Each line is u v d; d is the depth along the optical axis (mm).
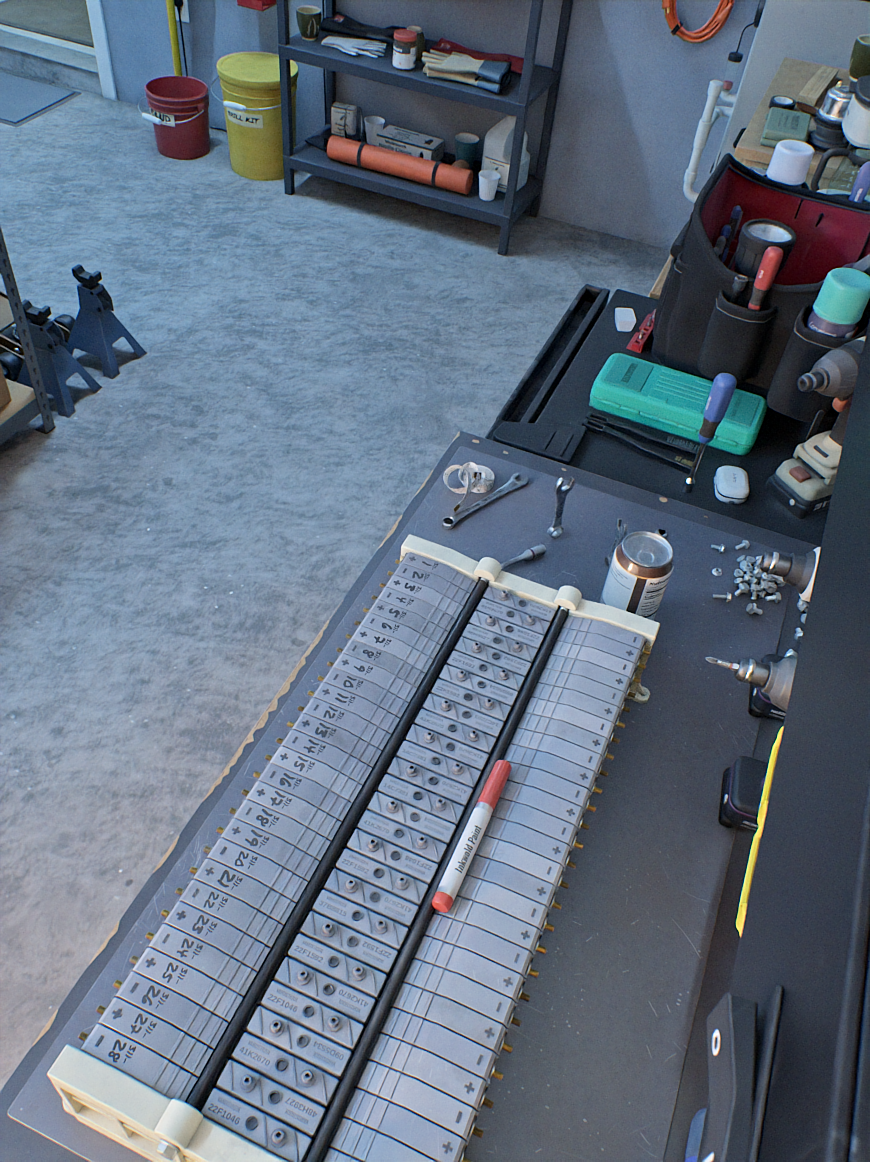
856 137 1812
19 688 2059
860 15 2480
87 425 2683
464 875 769
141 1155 715
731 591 1168
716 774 983
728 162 1525
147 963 705
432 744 863
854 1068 139
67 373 2688
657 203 3581
